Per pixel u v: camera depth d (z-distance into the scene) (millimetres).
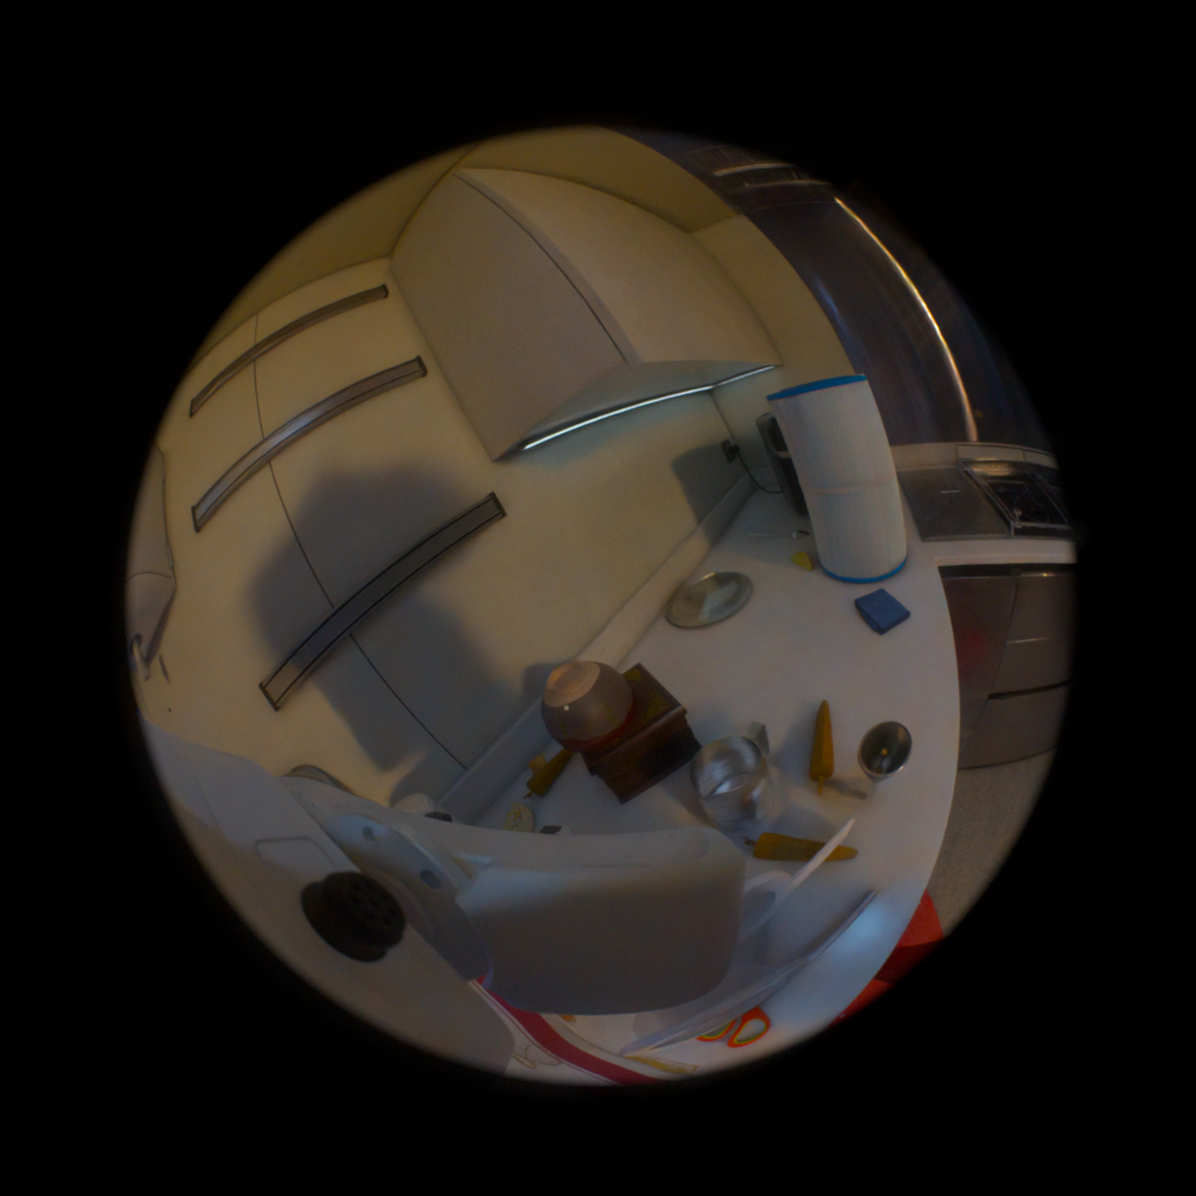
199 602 180
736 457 1190
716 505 1044
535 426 444
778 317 719
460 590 514
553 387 372
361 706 392
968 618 378
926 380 455
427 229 200
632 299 285
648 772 409
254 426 224
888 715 287
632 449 792
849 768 273
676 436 927
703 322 413
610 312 259
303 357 255
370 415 387
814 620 511
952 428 477
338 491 369
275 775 257
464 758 499
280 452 280
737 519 1078
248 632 261
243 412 192
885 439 363
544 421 444
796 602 578
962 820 326
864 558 472
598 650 682
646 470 823
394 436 424
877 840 176
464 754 500
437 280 305
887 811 194
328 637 353
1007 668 279
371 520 411
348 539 387
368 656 407
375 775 389
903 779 208
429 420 463
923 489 570
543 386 379
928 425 567
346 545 385
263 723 263
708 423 1078
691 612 711
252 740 239
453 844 81
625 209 324
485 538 544
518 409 431
